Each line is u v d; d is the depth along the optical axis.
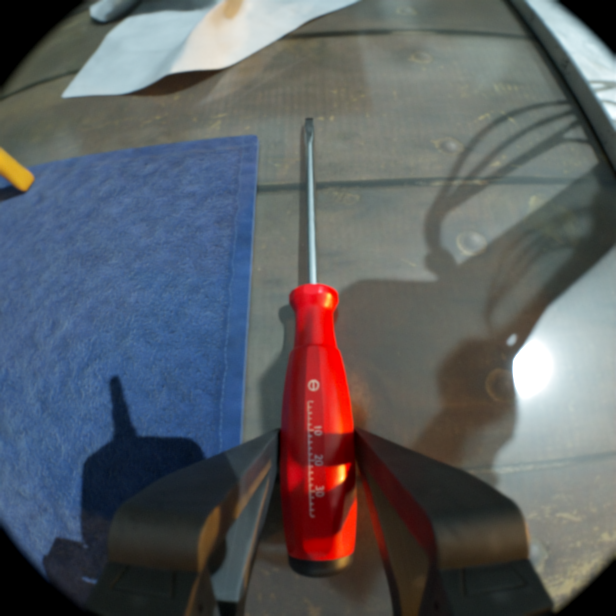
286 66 0.231
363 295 0.164
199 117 0.217
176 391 0.148
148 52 0.251
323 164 0.195
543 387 0.144
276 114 0.213
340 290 0.166
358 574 0.123
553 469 0.131
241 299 0.163
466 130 0.199
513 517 0.061
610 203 0.176
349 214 0.181
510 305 0.158
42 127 0.230
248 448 0.107
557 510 0.125
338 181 0.190
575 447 0.133
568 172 0.185
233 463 0.093
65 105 0.237
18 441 0.143
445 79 0.218
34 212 0.193
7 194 0.201
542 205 0.177
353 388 0.149
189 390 0.148
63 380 0.153
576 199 0.178
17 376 0.155
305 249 0.175
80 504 0.132
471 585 0.054
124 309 0.164
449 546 0.058
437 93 0.213
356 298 0.164
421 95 0.213
